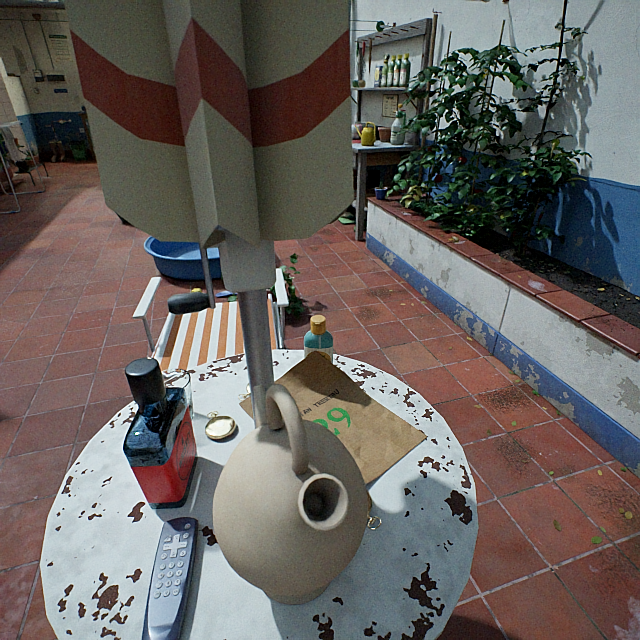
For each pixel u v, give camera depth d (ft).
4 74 23.139
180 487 1.920
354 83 13.853
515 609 3.670
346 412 2.547
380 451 2.273
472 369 6.781
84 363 7.008
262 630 1.531
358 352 7.245
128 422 2.490
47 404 6.102
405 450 2.273
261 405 1.537
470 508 1.966
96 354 7.243
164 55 1.116
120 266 10.822
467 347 7.351
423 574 1.702
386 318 8.293
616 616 3.616
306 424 1.495
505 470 4.997
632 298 6.181
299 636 1.513
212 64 0.945
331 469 1.338
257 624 1.548
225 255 1.501
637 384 4.719
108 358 7.132
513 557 4.074
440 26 9.832
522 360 6.449
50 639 3.495
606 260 6.715
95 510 1.971
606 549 4.137
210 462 2.219
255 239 1.225
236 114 1.038
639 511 4.504
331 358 2.654
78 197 17.748
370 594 1.636
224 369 2.951
